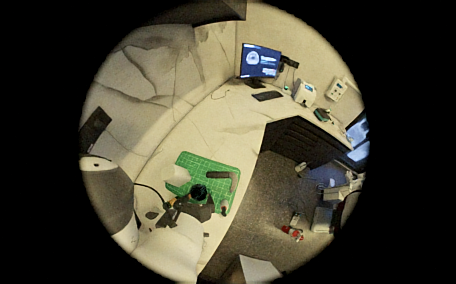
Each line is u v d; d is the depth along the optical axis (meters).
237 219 0.967
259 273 0.306
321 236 0.507
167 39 0.219
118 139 0.244
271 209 1.003
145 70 0.238
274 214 0.955
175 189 0.369
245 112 0.655
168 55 0.288
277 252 0.592
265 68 0.744
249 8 0.278
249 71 0.726
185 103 0.599
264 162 1.410
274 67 0.758
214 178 0.398
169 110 0.493
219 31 0.433
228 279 0.321
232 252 0.684
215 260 0.606
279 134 1.009
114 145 0.229
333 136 0.603
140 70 0.217
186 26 0.230
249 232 0.849
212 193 0.366
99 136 0.150
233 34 0.594
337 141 0.594
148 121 0.382
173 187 0.374
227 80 1.037
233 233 0.855
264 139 0.953
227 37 0.559
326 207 0.792
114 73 0.124
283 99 0.804
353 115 0.451
